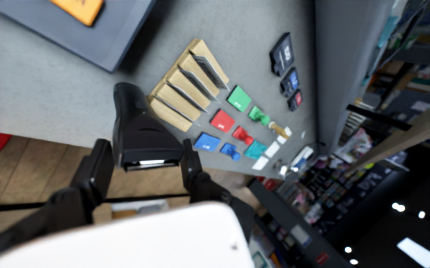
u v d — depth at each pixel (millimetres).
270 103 478
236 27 261
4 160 813
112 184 1322
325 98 659
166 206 1729
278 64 367
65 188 76
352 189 5180
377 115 621
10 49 140
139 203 1528
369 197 5103
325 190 5798
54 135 196
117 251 53
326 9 332
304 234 2727
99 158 93
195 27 222
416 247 2820
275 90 452
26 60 149
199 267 57
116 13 94
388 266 3027
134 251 54
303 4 323
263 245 5674
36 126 180
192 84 242
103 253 52
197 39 218
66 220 66
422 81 2786
